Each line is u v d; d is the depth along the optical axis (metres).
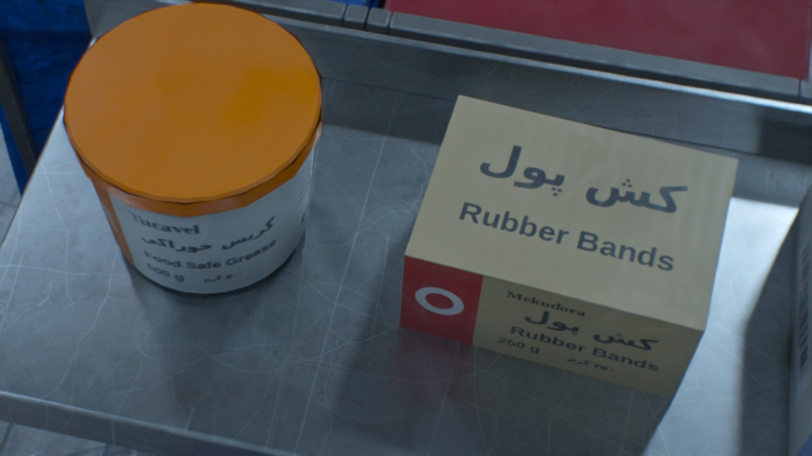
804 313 0.560
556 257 0.529
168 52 0.554
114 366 0.572
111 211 0.554
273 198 0.539
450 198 0.545
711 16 1.200
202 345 0.577
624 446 0.550
